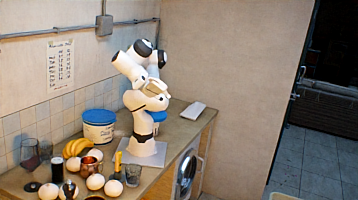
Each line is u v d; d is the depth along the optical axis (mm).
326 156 4037
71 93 1829
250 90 2523
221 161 2834
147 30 2508
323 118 4684
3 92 1395
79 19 1739
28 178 1490
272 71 2407
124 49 2262
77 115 1936
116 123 2179
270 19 2295
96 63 1994
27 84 1514
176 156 1876
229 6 2384
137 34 2378
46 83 1632
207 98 2696
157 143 1963
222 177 2882
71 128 1913
